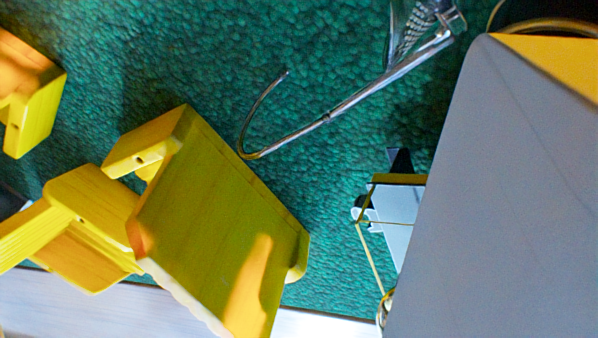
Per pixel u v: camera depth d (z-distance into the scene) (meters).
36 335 0.692
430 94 0.256
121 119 0.354
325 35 0.257
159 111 0.335
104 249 0.461
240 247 0.306
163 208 0.276
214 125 0.325
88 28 0.311
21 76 0.324
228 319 0.279
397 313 0.083
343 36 0.253
